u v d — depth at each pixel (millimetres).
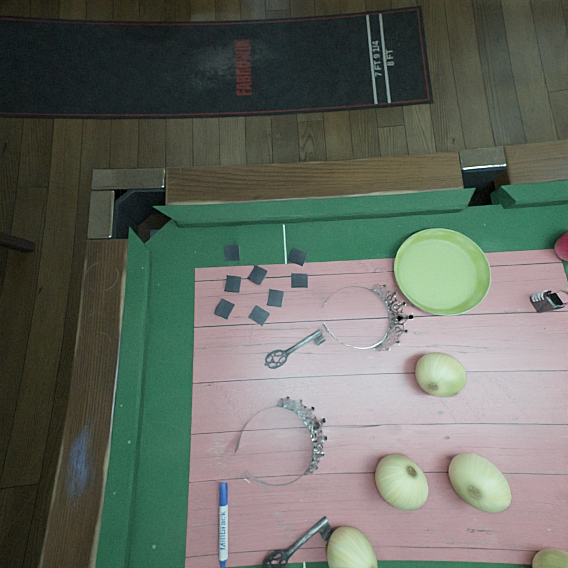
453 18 1980
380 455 710
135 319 749
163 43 1964
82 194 1742
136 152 1802
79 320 749
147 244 836
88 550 646
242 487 698
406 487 612
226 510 677
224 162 1784
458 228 837
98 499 664
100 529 653
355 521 683
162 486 703
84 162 1787
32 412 1485
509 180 827
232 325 781
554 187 816
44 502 1403
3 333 1570
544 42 1925
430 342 767
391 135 1811
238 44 1961
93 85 1897
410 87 1876
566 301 788
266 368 755
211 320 784
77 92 1886
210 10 2022
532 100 1843
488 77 1884
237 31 1982
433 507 688
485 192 1003
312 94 1877
